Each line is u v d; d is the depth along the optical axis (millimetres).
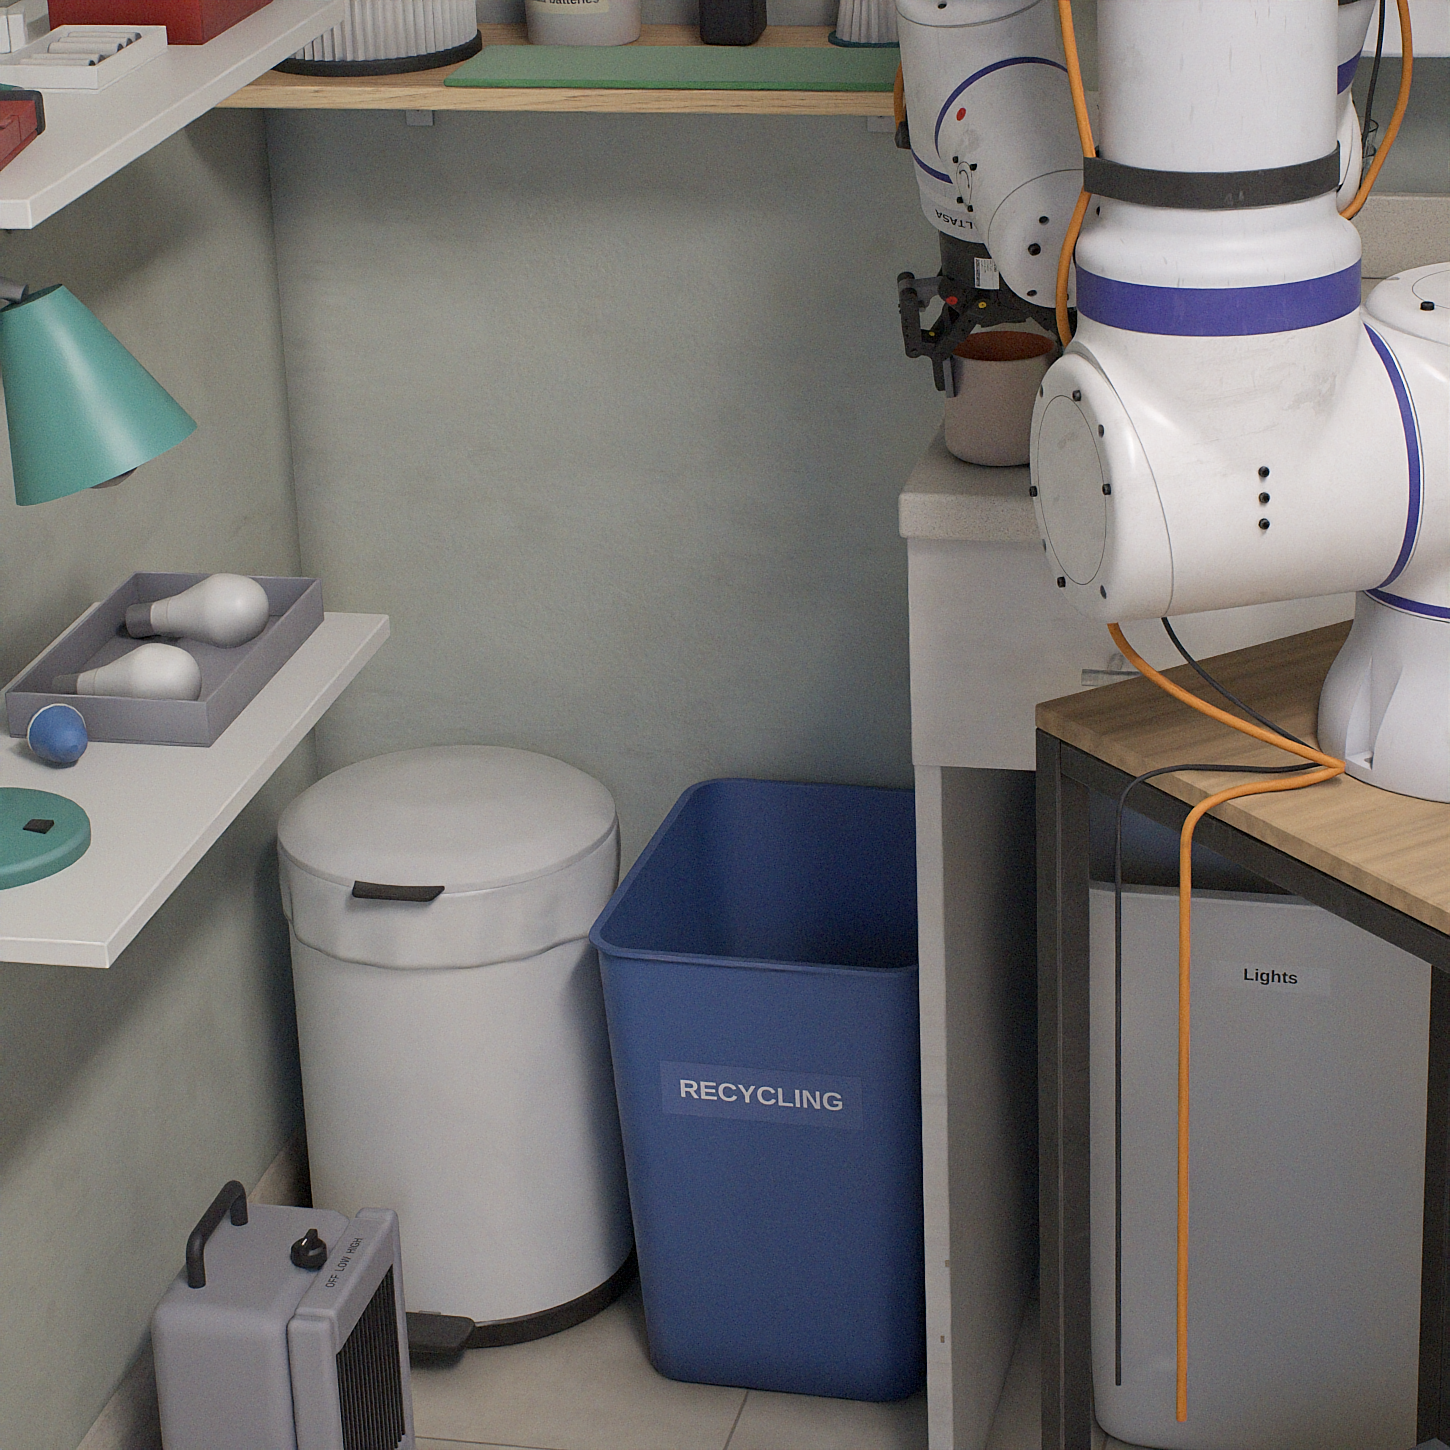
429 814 3261
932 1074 2891
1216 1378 3123
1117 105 2114
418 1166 3299
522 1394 3286
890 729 3427
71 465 2384
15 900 2484
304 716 2773
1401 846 2187
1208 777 2292
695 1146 3188
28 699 2735
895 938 3454
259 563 3387
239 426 3321
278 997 3491
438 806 3272
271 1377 2970
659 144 3278
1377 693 2275
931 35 2451
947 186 2542
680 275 3317
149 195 3091
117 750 2719
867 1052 3108
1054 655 2726
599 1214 3379
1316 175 2108
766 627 3418
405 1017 3248
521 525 3435
